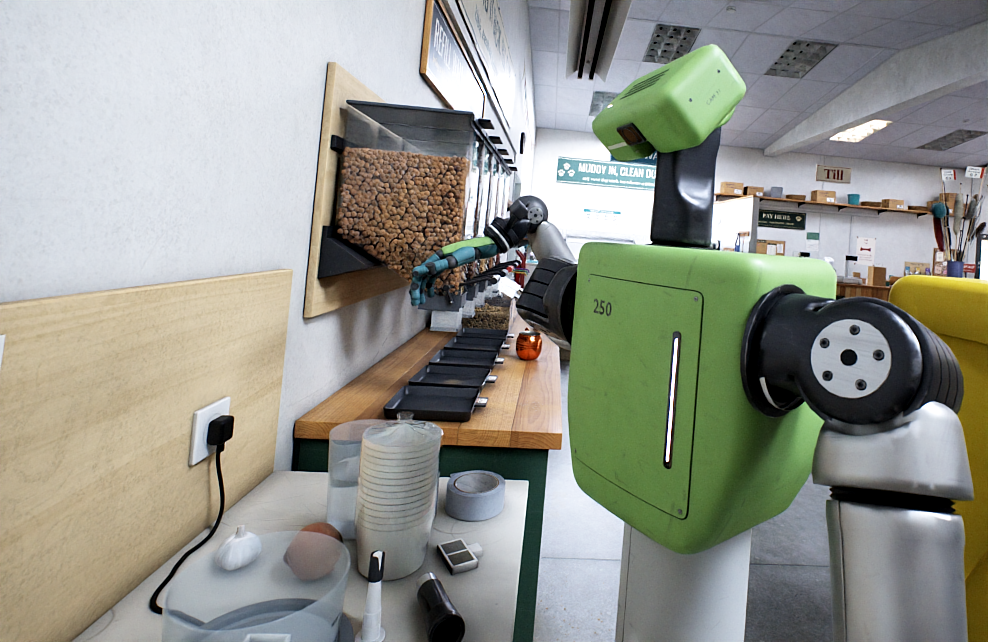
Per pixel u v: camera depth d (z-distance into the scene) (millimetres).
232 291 913
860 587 362
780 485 543
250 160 973
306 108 1167
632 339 569
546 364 1957
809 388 432
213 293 862
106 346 660
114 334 671
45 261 596
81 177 632
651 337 550
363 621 677
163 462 779
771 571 2242
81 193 633
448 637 676
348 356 1542
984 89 7960
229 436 884
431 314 2594
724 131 10513
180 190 799
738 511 506
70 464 623
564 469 3063
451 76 2501
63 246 616
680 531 510
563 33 7173
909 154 11115
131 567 733
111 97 664
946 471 368
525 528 1281
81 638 647
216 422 863
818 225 11482
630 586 607
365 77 1492
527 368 1877
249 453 1011
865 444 384
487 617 736
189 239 828
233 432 952
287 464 1219
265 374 1045
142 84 711
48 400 589
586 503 2690
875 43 6811
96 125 646
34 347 567
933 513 364
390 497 786
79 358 623
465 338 2182
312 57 1175
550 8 6576
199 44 813
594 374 615
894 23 5955
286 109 1084
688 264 527
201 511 878
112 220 681
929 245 11694
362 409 1338
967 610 1192
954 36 6025
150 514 761
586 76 8450
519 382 1692
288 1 1056
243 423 981
